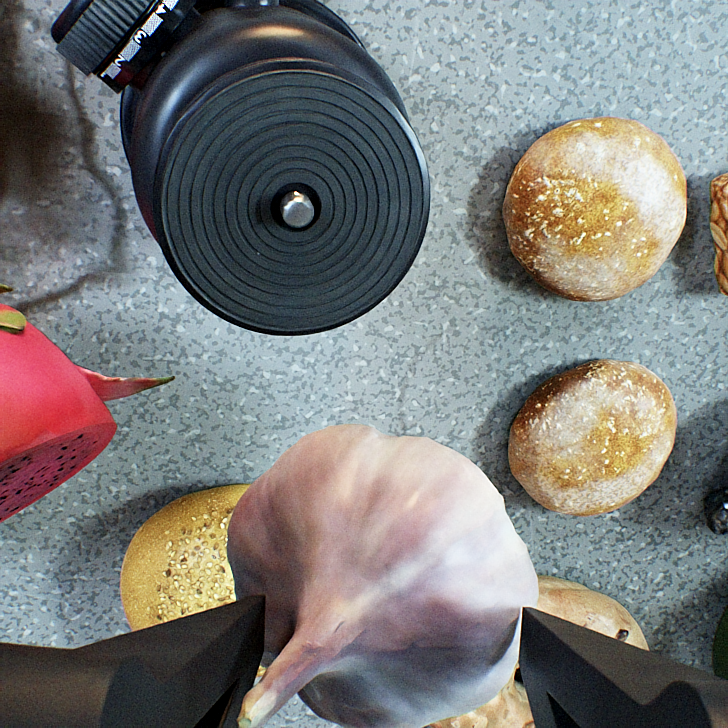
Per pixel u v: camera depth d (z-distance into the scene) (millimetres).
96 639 352
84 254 299
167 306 310
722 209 320
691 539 384
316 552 165
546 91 306
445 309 327
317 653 154
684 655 407
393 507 165
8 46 273
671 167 308
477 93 302
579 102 309
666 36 306
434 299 325
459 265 322
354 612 161
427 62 295
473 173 311
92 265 300
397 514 164
